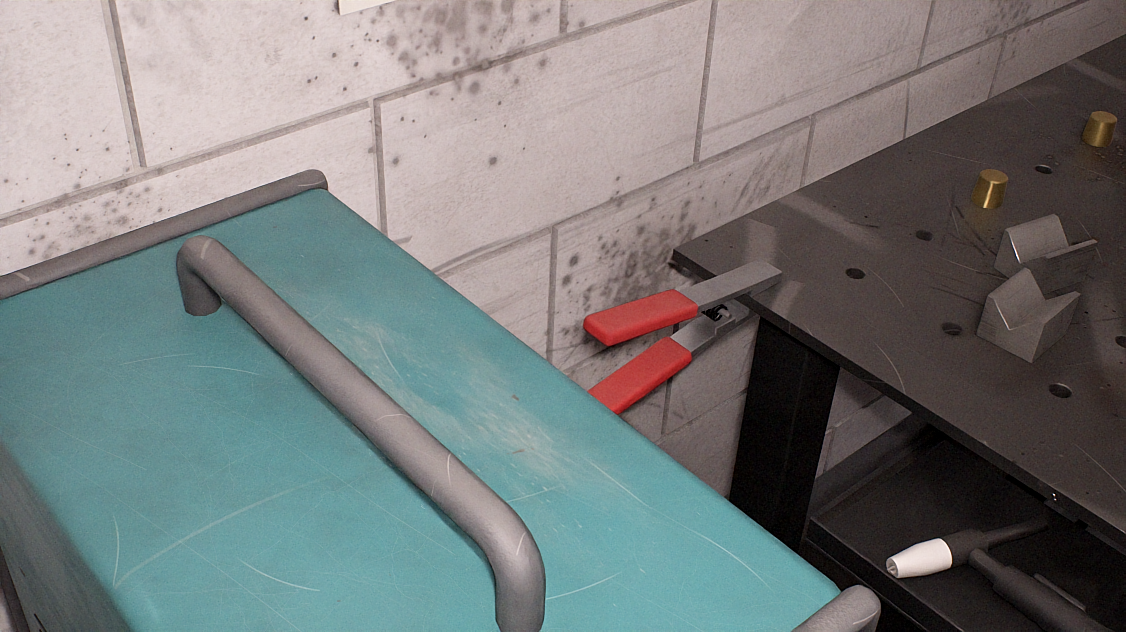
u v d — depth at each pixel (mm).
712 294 1000
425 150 1050
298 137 955
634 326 931
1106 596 873
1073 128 1297
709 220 1390
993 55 1648
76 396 656
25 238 844
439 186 1082
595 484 618
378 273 759
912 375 953
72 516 589
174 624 538
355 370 598
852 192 1173
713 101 1286
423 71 1006
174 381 669
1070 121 1310
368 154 1010
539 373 687
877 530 916
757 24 1272
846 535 911
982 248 1102
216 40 867
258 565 567
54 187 840
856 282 1052
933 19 1500
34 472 614
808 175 1484
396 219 1067
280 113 933
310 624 541
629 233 1301
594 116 1173
